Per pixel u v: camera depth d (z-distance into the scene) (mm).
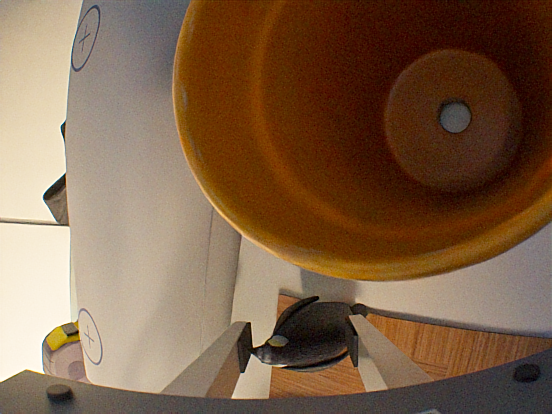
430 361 176
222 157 118
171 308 197
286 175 129
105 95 177
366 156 175
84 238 197
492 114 158
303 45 153
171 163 185
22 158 482
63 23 504
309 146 149
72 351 351
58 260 543
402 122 190
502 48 140
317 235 99
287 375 233
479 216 88
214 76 131
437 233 94
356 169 160
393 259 72
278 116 145
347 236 104
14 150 469
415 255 70
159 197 185
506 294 157
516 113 150
